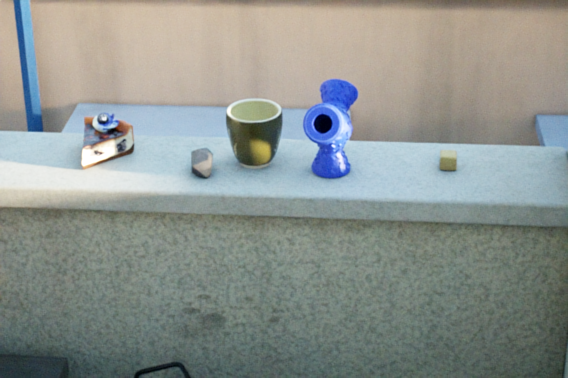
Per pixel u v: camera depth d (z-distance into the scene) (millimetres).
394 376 1782
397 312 1733
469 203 1623
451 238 1671
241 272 1735
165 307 1776
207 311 1771
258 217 1693
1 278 1788
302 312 1752
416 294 1717
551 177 1682
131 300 1778
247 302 1756
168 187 1680
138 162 1757
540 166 1715
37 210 1730
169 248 1732
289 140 1816
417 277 1704
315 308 1747
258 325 1771
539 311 1705
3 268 1780
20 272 1780
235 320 1772
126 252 1743
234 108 1743
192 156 1718
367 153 1768
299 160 1751
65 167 1747
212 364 1811
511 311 1710
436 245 1679
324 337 1766
